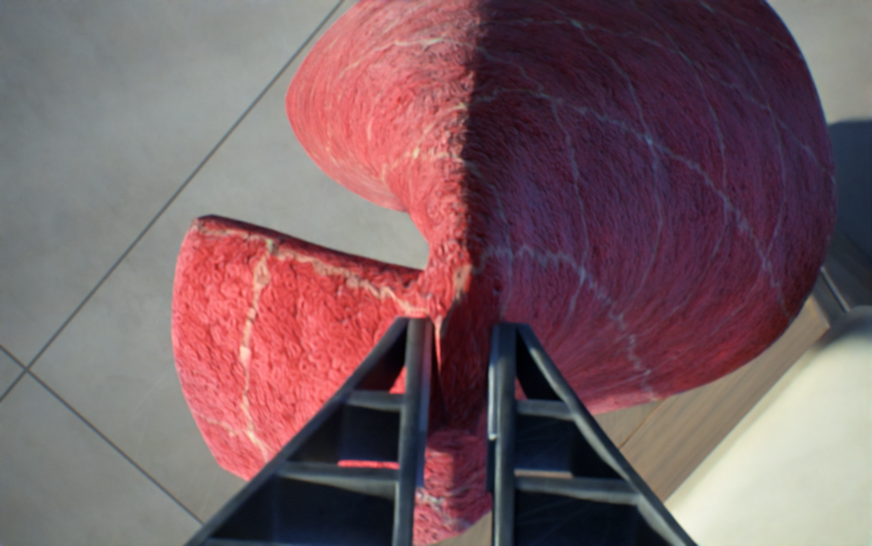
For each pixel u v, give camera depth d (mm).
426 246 1227
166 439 1256
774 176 457
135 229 1239
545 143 357
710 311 441
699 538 472
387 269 329
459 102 356
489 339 308
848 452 466
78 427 1259
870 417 465
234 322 335
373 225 1228
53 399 1258
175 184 1234
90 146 1234
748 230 440
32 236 1245
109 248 1242
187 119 1228
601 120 384
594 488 287
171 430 1254
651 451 646
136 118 1230
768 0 1192
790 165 468
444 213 320
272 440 341
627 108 397
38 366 1256
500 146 342
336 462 304
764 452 468
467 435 310
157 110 1228
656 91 416
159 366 1250
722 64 462
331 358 325
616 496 287
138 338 1248
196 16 1219
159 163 1233
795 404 467
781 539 470
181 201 1235
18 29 1228
